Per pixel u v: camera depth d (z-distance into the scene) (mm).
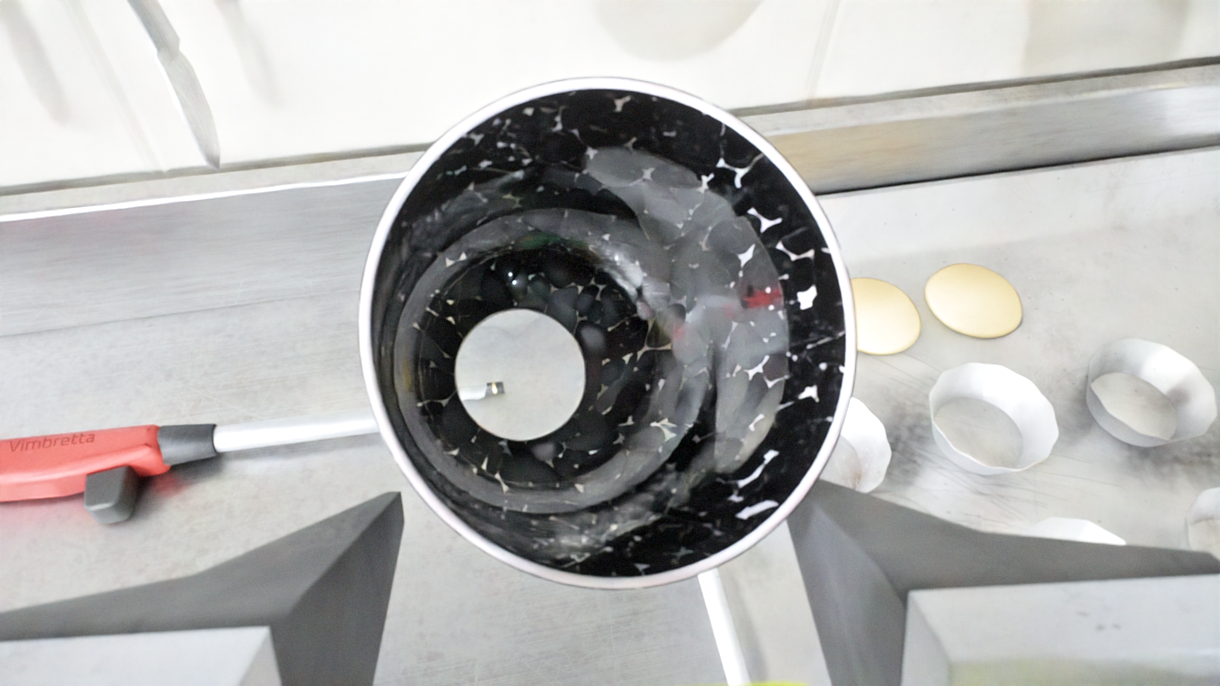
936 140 484
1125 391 462
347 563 120
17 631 97
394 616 382
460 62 414
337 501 412
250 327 467
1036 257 516
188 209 416
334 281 474
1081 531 400
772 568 399
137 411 435
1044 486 429
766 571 398
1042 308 494
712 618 355
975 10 452
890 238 511
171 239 428
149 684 84
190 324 467
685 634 383
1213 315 496
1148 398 460
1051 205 523
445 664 371
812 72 462
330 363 456
